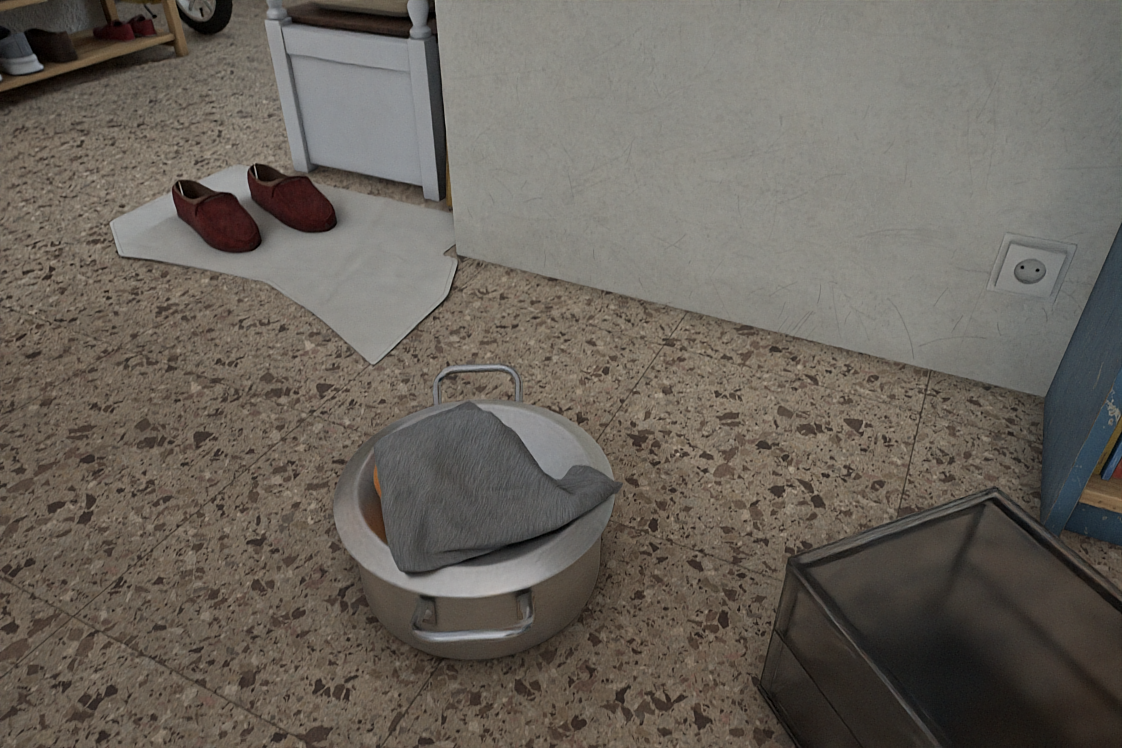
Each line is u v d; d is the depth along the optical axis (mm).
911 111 1103
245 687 845
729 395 1238
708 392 1244
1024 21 993
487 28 1318
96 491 1077
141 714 821
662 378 1273
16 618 915
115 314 1432
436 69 1664
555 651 878
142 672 859
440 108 1712
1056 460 1030
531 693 838
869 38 1079
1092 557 979
